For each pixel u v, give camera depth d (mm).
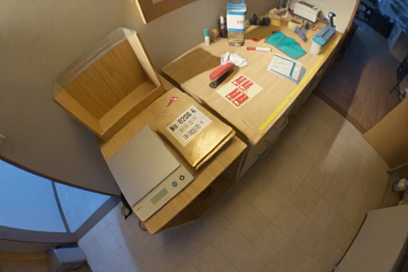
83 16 339
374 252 490
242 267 940
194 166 464
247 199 1181
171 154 494
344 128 1323
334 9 752
